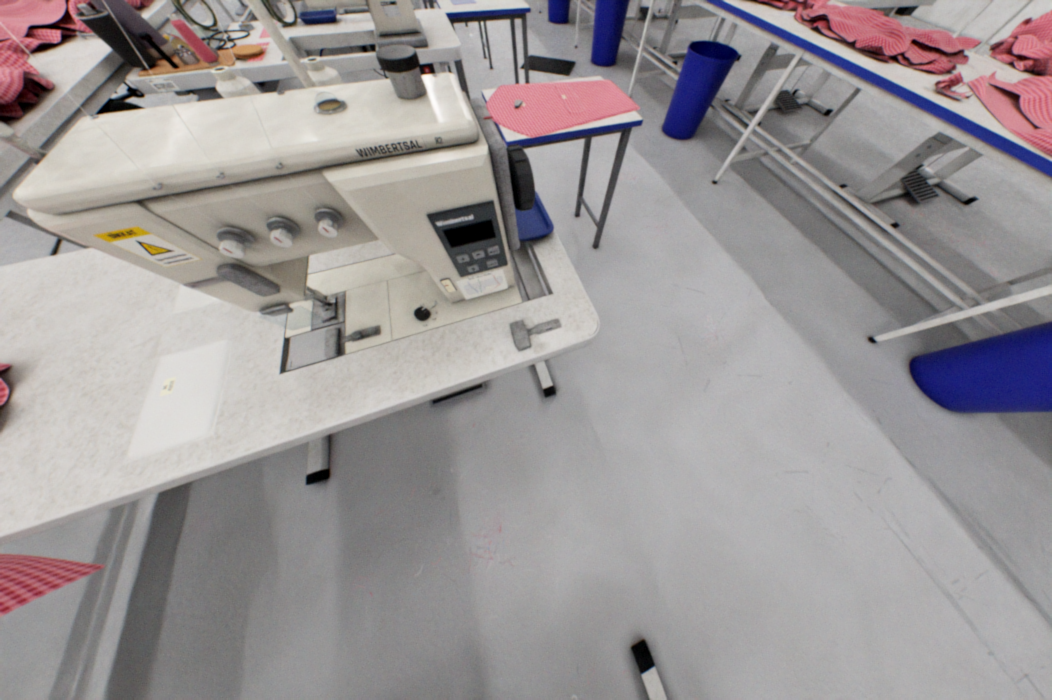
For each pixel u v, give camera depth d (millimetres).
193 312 412
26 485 297
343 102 226
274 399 355
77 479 303
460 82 1835
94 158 183
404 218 263
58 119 625
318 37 988
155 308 413
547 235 519
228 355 379
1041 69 1065
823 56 1125
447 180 244
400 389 367
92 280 433
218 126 206
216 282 266
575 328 423
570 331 420
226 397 353
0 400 335
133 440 322
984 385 990
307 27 1013
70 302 412
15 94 581
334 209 248
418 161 226
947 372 1086
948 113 880
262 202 221
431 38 995
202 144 194
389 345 398
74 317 400
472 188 260
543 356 409
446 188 251
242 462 343
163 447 320
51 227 184
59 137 627
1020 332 941
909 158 1505
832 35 1175
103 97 736
